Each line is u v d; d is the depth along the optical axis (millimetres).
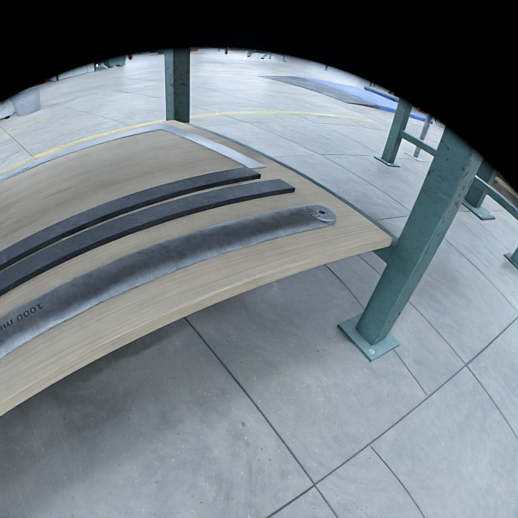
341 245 405
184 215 414
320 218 415
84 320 341
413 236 397
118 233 387
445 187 292
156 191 431
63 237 398
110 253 384
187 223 409
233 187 440
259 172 487
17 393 311
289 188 449
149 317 343
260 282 381
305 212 418
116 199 423
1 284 355
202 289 359
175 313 352
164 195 426
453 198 296
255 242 392
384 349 626
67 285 349
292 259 385
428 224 359
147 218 399
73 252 374
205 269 372
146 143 549
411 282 467
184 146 537
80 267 374
